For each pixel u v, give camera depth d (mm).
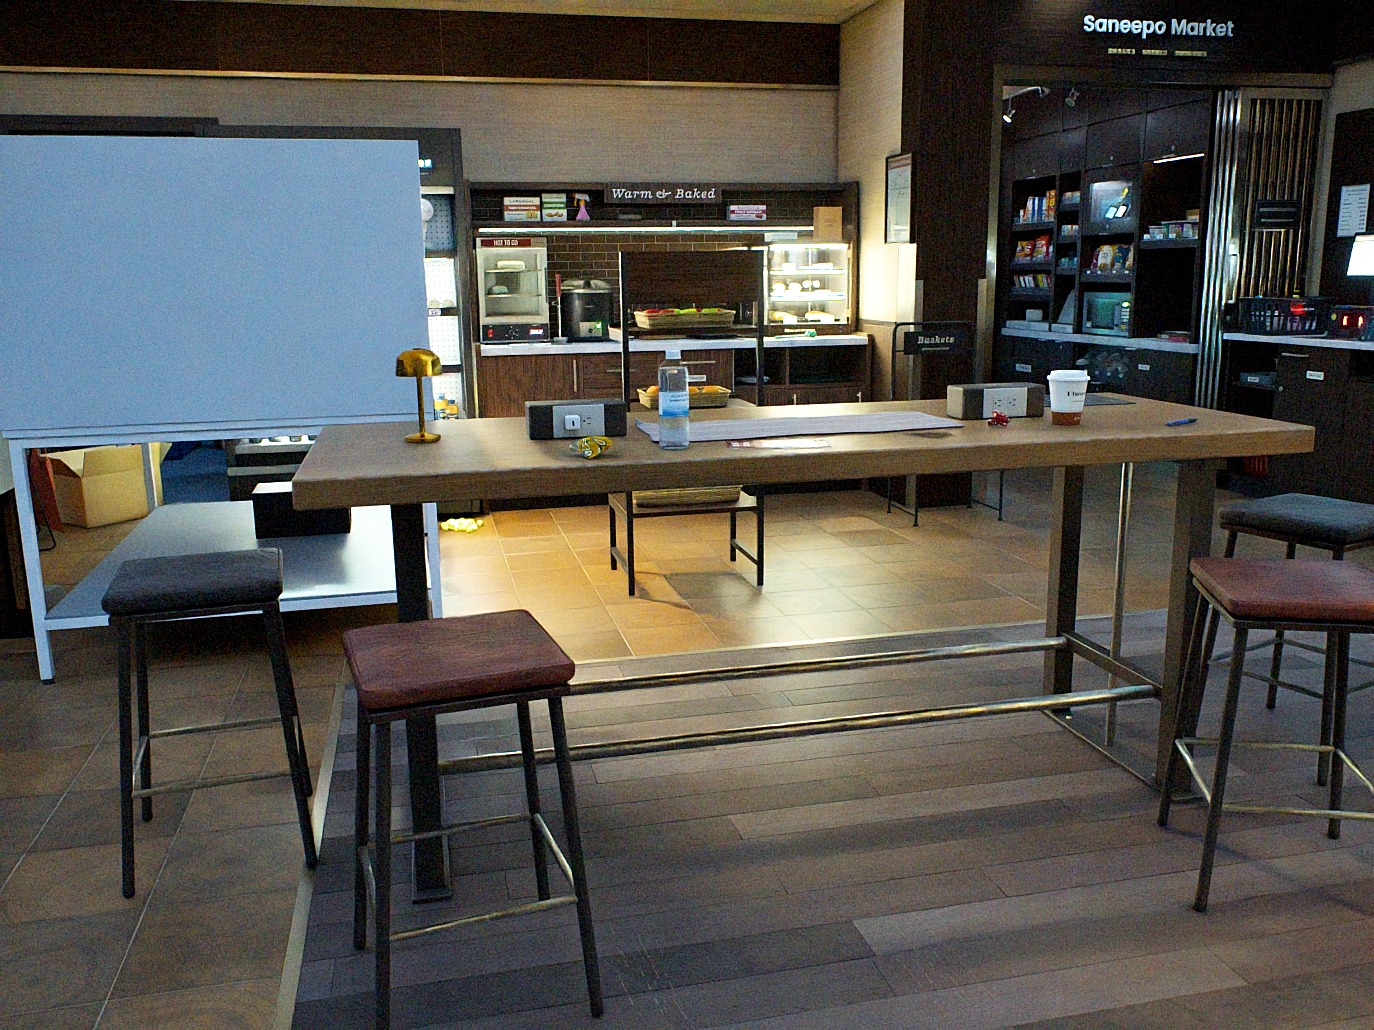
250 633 4210
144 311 3543
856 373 6728
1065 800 2802
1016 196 8652
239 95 6145
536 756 2499
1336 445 5708
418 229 3692
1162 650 3882
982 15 5786
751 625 4220
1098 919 2290
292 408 3705
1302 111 6349
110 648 4062
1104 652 3084
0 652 4035
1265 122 6311
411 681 1812
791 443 2420
